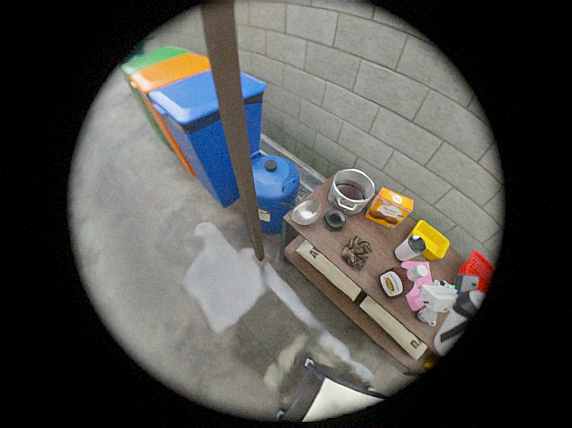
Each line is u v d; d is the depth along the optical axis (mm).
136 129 2363
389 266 834
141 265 1396
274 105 1907
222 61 361
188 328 1186
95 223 1562
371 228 940
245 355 1124
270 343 1172
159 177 1904
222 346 1143
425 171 1206
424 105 985
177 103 955
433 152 1100
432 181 1207
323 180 1983
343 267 825
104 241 1475
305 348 1164
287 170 1235
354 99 1280
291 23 1225
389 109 1151
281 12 1211
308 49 1279
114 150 2123
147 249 1473
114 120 2501
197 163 1262
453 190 1128
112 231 1534
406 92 1015
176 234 1565
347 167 1705
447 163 1069
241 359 1109
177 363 1056
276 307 1301
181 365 1052
